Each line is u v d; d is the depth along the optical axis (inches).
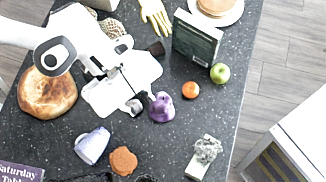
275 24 109.89
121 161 45.74
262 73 100.20
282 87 99.52
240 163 78.05
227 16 63.64
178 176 48.27
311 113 61.37
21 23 33.95
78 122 48.04
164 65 56.68
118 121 49.95
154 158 48.67
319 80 103.69
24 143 43.93
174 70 56.71
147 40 58.10
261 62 101.92
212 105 55.39
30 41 34.33
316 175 55.70
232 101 56.63
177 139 51.09
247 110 93.35
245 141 88.78
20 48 83.96
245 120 91.75
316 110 61.90
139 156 48.20
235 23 64.38
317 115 61.45
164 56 57.48
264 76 99.87
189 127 52.56
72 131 47.10
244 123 91.25
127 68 34.85
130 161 46.21
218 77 55.69
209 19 62.62
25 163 42.58
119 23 55.91
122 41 34.50
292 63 104.36
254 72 99.72
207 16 62.61
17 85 47.78
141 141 49.42
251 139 89.46
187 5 63.67
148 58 35.73
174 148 50.26
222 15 62.49
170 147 50.17
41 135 45.34
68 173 43.89
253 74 99.32
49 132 45.94
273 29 108.77
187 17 50.99
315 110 61.86
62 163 44.33
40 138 45.07
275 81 99.94
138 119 50.99
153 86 54.35
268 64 102.17
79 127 47.72
